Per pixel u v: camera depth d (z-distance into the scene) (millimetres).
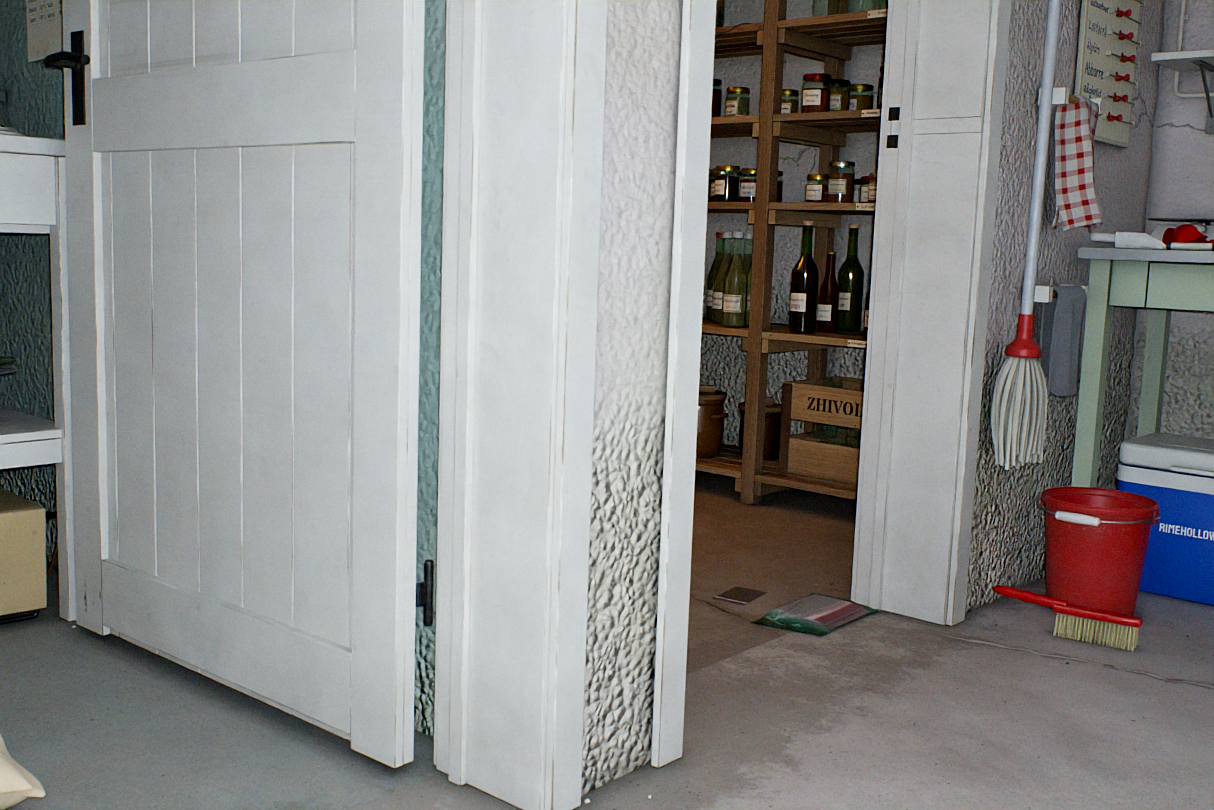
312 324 1706
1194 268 2521
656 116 1568
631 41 1516
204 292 1871
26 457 2154
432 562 1645
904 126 2365
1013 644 2303
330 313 1678
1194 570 2624
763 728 1860
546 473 1488
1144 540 2459
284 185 1721
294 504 1767
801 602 2474
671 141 1597
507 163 1492
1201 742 1863
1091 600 2468
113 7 1974
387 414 1594
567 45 1422
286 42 1693
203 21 1816
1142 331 3090
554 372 1471
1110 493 2619
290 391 1751
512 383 1516
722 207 3455
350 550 1692
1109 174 2824
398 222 1550
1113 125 2766
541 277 1468
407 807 1561
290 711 1815
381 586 1630
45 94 2466
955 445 2358
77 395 2120
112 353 2063
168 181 1911
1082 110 2491
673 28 1571
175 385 1945
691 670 2102
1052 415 2736
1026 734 1872
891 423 2434
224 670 1891
